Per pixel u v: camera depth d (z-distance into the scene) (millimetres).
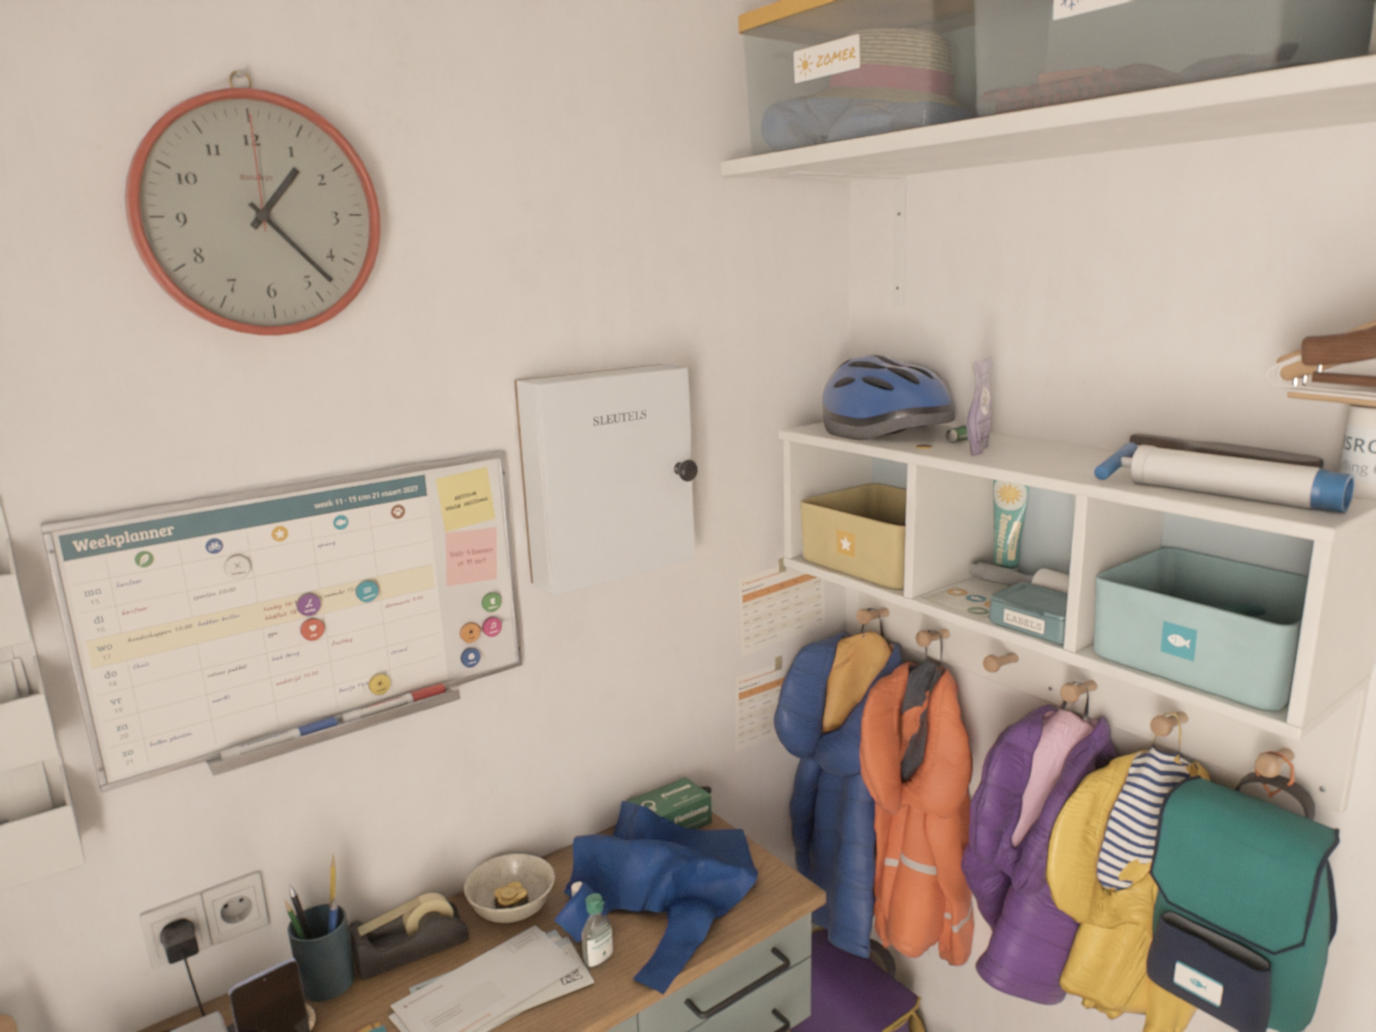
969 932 1656
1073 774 1285
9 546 962
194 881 1159
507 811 1424
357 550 1194
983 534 1465
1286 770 1169
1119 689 1341
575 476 1295
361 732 1257
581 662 1454
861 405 1425
